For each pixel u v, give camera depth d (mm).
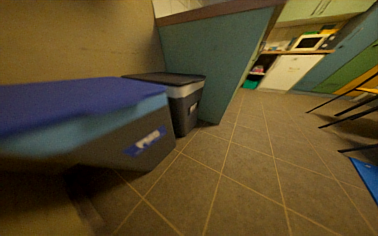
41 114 113
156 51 552
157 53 563
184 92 358
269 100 1478
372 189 426
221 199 389
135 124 231
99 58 364
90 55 341
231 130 792
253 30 340
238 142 673
